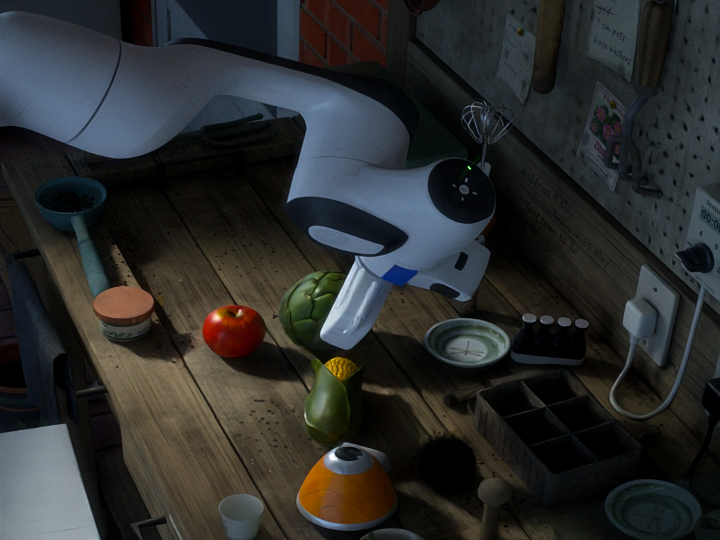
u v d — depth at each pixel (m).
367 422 1.690
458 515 1.566
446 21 2.059
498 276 1.938
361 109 1.434
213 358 1.780
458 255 1.540
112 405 1.937
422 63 2.138
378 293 1.546
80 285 1.899
